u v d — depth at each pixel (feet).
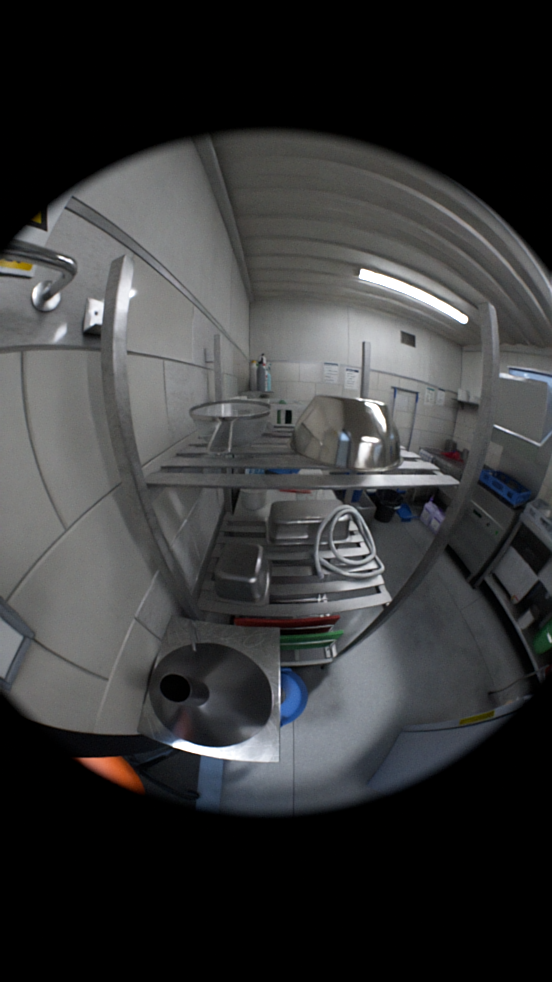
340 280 3.286
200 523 1.938
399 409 6.161
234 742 0.280
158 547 0.840
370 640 2.864
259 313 4.995
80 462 0.526
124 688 0.373
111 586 0.614
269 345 5.485
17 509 0.232
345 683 2.061
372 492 7.539
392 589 4.021
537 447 1.378
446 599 3.156
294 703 1.184
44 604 0.238
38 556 0.282
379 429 0.923
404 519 6.548
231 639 0.973
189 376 1.531
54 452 0.394
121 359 0.512
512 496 2.577
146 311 0.739
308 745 0.896
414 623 2.911
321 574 1.640
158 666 0.639
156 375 1.022
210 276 1.483
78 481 0.516
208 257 1.258
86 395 0.515
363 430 0.922
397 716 0.988
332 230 1.461
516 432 2.025
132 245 0.355
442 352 4.902
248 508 3.144
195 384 1.691
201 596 1.472
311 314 4.950
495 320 0.276
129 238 0.302
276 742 0.313
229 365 3.038
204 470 2.095
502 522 2.479
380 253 1.789
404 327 4.759
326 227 1.409
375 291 3.472
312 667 2.521
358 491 6.359
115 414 0.562
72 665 0.210
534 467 2.032
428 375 5.443
